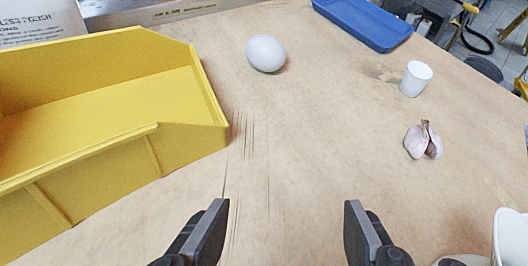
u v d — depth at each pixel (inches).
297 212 9.32
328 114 14.49
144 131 7.56
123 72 12.59
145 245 7.65
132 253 7.47
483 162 12.78
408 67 17.46
